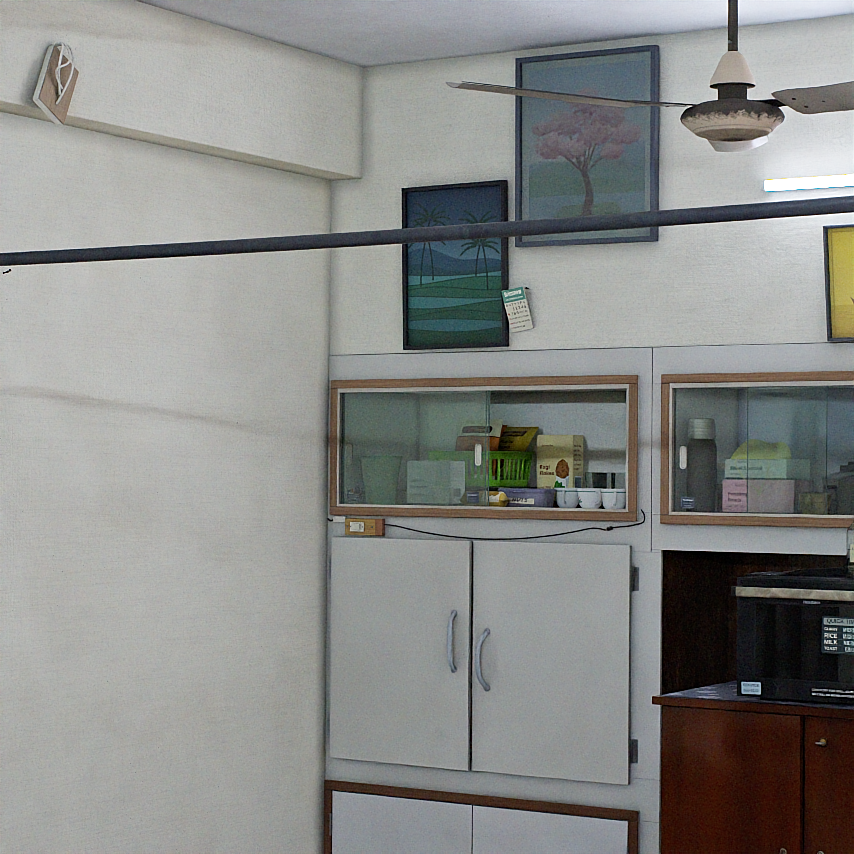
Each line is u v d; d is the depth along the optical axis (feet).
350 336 20.723
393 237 8.847
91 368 17.884
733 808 17.852
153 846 18.560
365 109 20.680
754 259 18.526
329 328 20.846
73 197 17.698
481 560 19.811
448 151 20.177
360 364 20.628
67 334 17.633
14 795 17.090
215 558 19.309
